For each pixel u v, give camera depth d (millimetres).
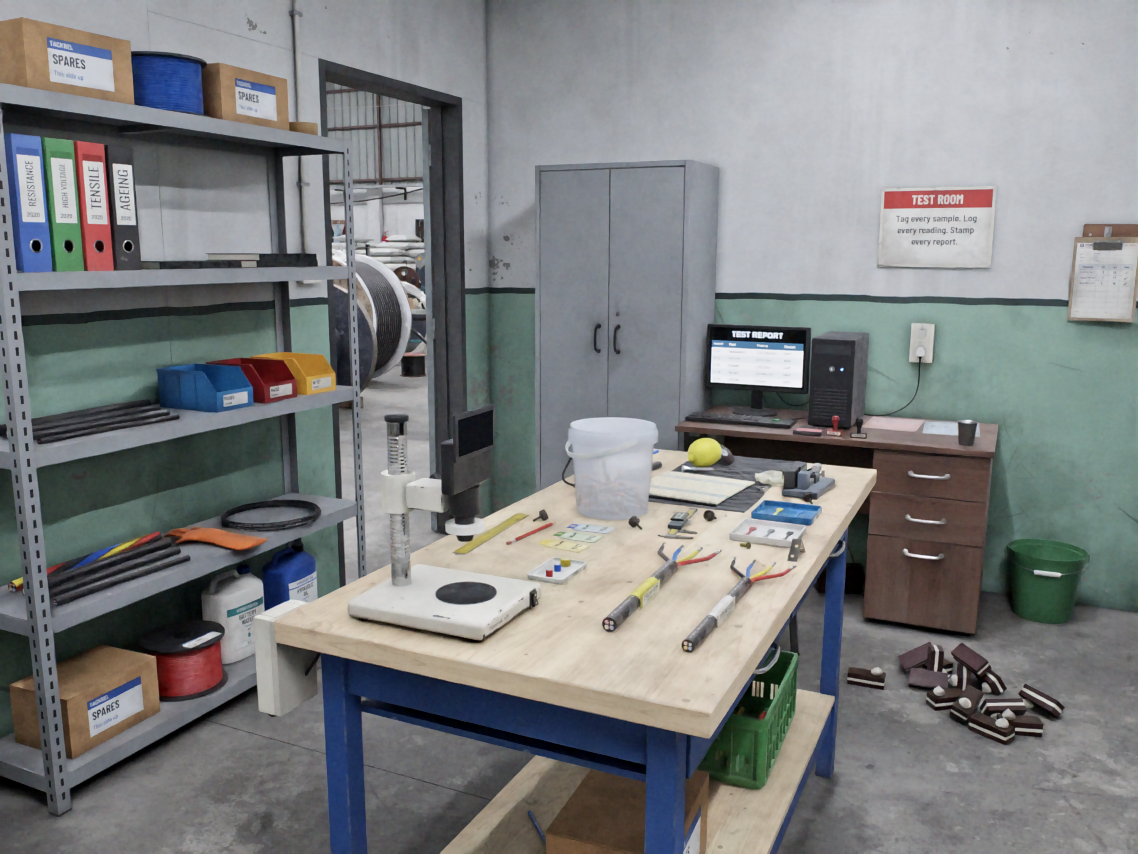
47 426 2514
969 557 3499
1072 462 3846
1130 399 3722
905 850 2297
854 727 2898
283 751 2747
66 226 2331
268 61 3338
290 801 2496
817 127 4054
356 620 1469
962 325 3939
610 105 4427
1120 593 3848
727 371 4193
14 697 2557
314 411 3710
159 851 2282
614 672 1290
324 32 3586
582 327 4229
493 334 4889
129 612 2986
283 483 3583
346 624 1453
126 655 2749
